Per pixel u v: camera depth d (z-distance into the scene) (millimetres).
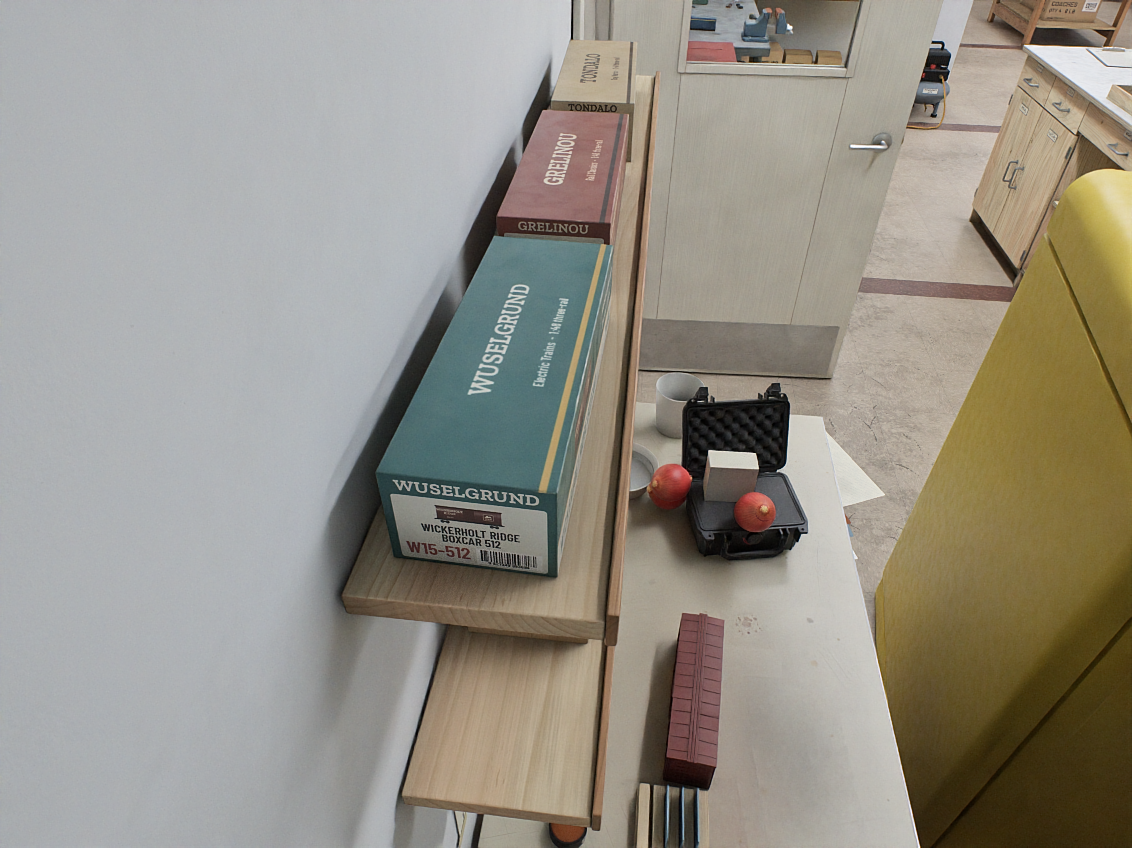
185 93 270
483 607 444
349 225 429
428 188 577
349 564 473
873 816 1037
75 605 236
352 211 432
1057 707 1192
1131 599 1014
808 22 5652
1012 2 7820
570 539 485
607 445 555
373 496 508
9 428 205
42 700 225
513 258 618
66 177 218
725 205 2625
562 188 728
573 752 653
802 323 2912
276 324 352
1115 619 1044
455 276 682
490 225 817
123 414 251
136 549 263
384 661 563
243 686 348
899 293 3623
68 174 219
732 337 2972
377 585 455
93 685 247
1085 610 1063
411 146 528
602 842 1008
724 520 1361
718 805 1046
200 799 319
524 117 975
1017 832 1495
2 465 204
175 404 279
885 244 4016
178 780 301
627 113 939
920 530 1918
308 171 372
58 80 212
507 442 444
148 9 247
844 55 5767
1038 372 1388
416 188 547
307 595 412
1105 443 1095
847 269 2753
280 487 369
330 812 475
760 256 2741
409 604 447
